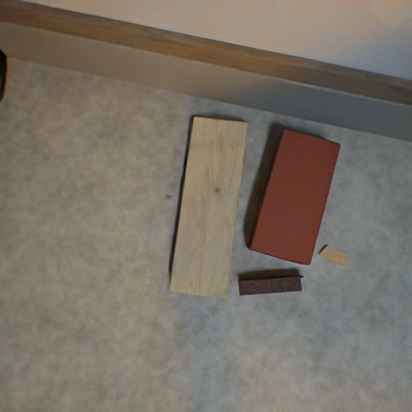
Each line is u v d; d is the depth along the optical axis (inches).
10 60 24.37
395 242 22.53
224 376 21.53
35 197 23.08
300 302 22.08
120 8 17.34
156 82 23.08
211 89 22.31
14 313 22.12
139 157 23.38
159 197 23.02
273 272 22.33
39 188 23.16
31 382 21.57
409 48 15.58
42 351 21.80
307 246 20.31
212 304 22.10
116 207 22.95
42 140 23.59
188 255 21.03
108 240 22.67
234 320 21.96
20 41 21.67
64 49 21.43
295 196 20.69
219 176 21.65
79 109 23.86
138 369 21.62
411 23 14.14
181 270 20.91
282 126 23.60
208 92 22.82
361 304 22.04
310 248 20.29
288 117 23.68
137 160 23.36
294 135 21.18
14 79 24.18
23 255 22.59
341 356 21.64
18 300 22.22
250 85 20.70
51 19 18.73
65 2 17.76
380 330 21.83
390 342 21.73
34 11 18.40
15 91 24.06
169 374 21.57
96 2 17.29
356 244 22.53
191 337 21.85
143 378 21.55
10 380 21.59
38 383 21.56
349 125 22.96
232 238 21.15
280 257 20.79
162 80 22.60
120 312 22.08
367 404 21.27
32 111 23.86
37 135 23.64
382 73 17.78
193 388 21.46
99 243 22.65
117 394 21.44
